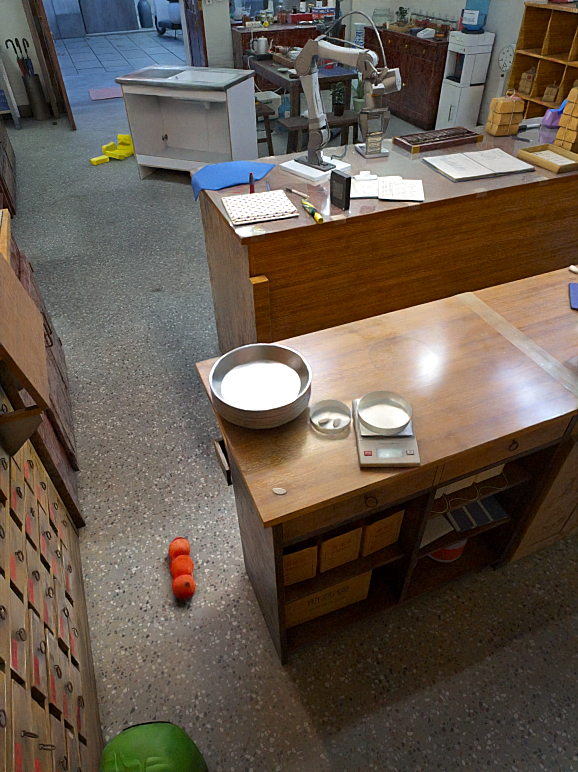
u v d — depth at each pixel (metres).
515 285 1.655
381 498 1.187
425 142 2.363
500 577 1.827
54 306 3.186
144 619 1.734
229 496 2.106
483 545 1.826
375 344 1.433
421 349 1.413
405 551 1.505
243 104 4.264
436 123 5.656
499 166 2.150
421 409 1.239
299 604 1.538
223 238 2.040
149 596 1.794
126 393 2.580
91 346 2.874
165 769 1.061
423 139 2.415
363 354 1.400
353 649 1.653
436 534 1.616
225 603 1.772
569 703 1.525
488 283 2.333
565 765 1.411
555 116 2.547
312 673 1.601
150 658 1.640
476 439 1.165
